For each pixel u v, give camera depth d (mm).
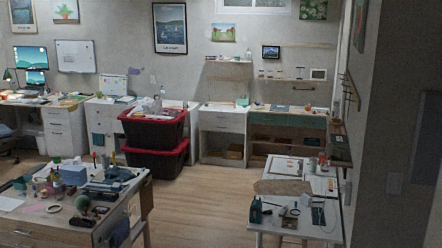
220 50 4601
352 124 2238
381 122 1697
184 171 4552
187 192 4067
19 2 5019
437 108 1547
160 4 4581
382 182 1784
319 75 4393
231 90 4731
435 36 1534
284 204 2449
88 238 2136
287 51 4420
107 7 4765
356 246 1922
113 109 4711
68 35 5016
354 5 2669
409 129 1678
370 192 1813
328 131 2523
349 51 2785
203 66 4717
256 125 4781
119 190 2575
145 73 4932
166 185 4217
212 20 4509
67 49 5073
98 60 5030
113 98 4953
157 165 4266
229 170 4580
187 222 3532
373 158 1758
